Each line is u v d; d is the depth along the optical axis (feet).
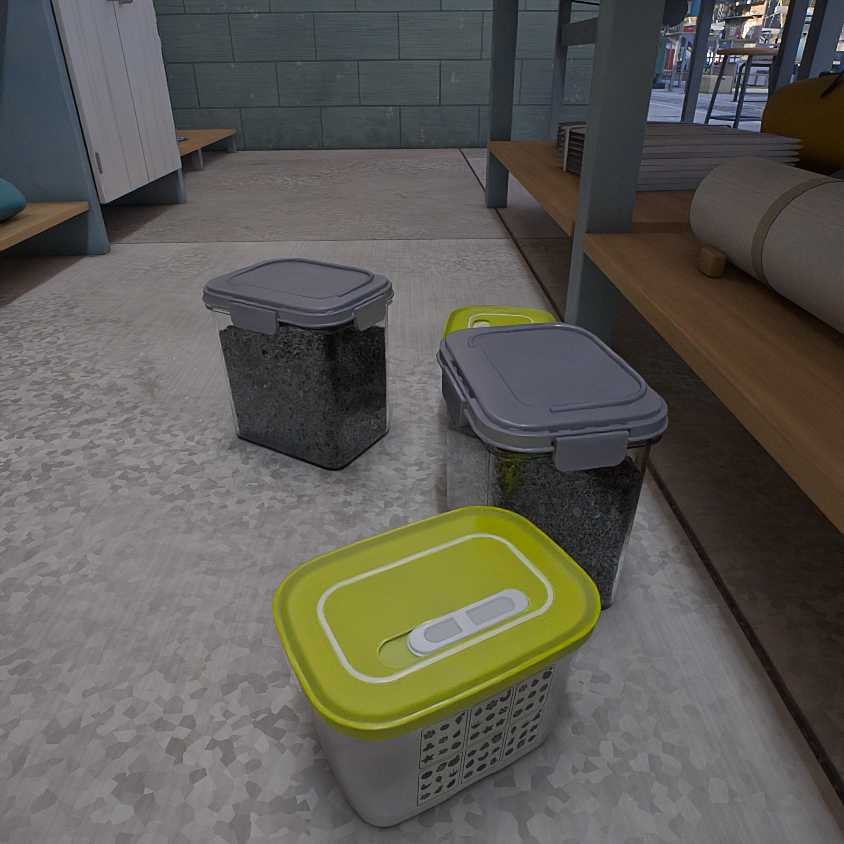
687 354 1.964
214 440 2.791
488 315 2.807
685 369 3.399
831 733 1.556
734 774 1.470
